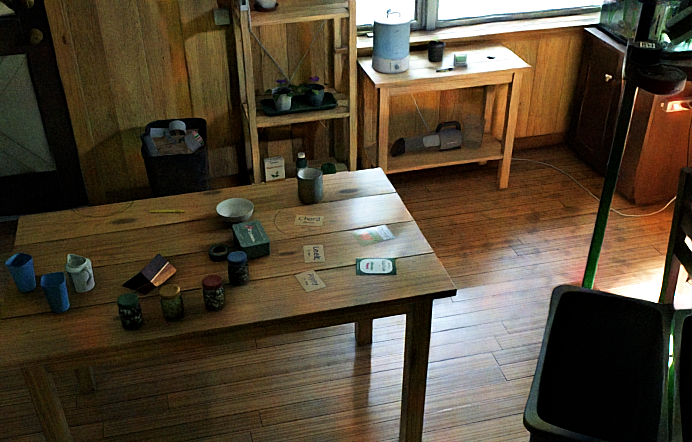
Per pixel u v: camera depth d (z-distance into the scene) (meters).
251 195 2.547
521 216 3.769
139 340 1.954
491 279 3.348
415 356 2.274
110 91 3.642
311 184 2.439
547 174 4.111
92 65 3.552
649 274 3.344
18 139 3.691
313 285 2.121
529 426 1.507
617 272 3.364
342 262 2.213
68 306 2.063
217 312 2.039
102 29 3.469
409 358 2.285
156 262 2.129
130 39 3.523
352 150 3.718
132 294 1.975
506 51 3.770
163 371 2.925
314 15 3.301
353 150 3.720
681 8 3.345
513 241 3.588
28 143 3.714
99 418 2.731
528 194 3.942
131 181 3.938
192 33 3.572
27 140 3.704
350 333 3.078
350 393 2.800
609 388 1.970
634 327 1.845
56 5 3.350
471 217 3.773
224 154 3.969
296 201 2.506
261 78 3.776
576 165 4.186
